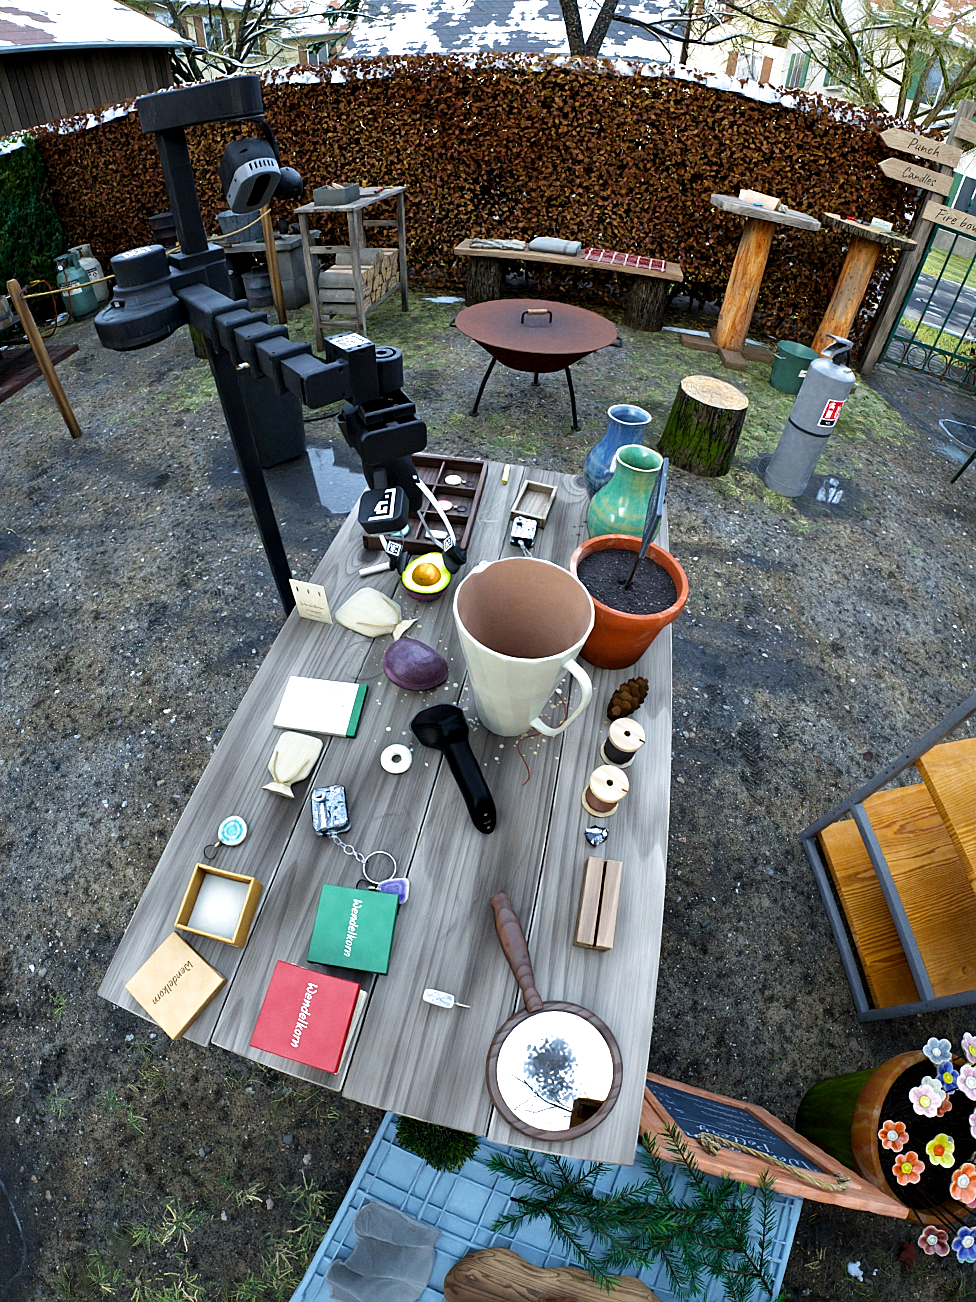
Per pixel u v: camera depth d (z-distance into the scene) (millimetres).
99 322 639
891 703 1556
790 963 1090
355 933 479
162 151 592
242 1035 441
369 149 3336
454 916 522
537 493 963
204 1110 905
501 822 587
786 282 3500
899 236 2311
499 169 3316
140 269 656
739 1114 799
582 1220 509
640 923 512
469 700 690
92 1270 661
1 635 1741
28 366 3388
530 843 571
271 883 543
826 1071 923
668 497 2235
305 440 2398
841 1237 692
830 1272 651
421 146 3270
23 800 1341
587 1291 436
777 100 2476
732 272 2986
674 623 1778
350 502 2192
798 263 3364
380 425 532
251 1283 690
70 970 1066
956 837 812
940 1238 418
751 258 2834
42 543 2076
